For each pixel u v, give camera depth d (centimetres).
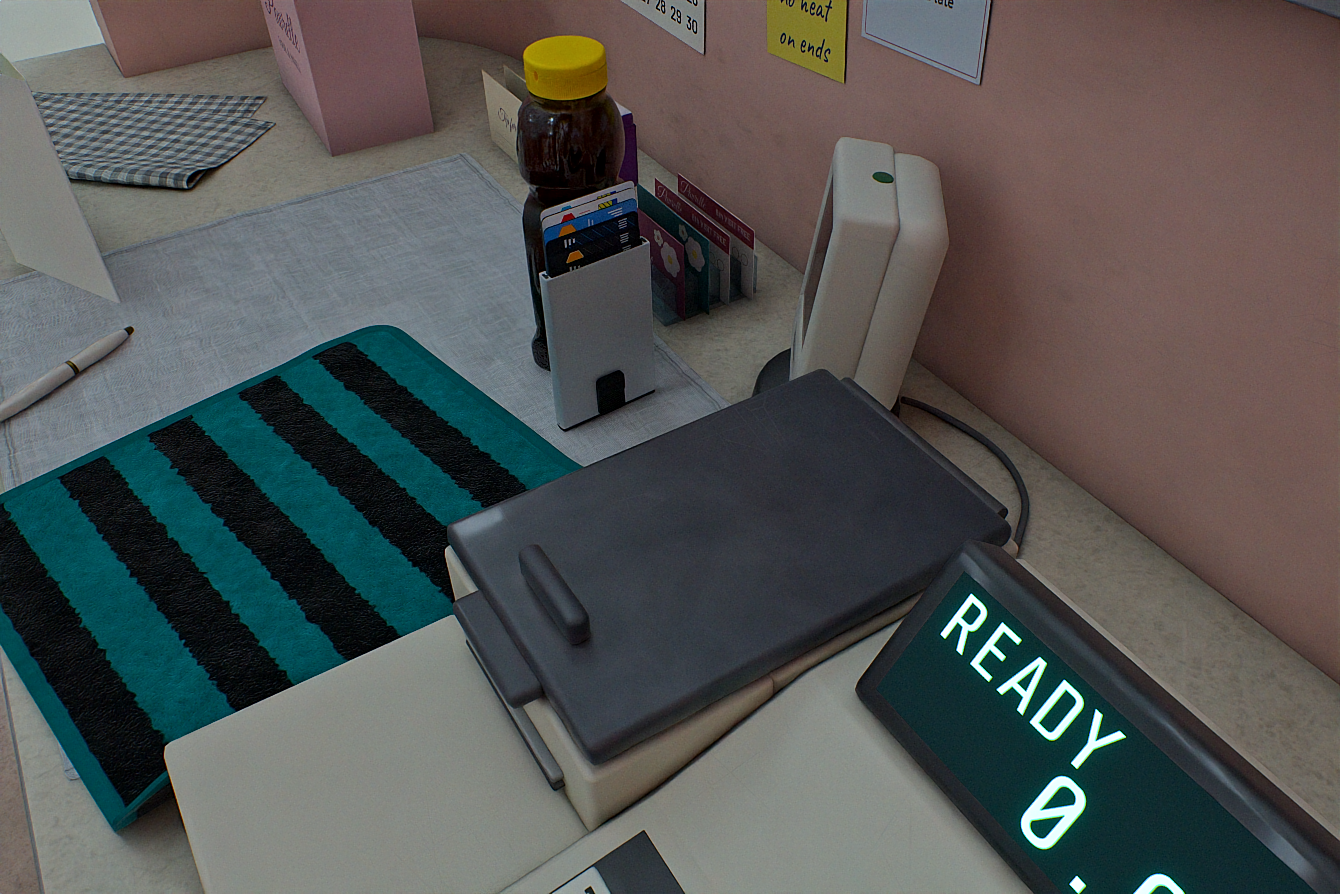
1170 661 48.5
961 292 59.6
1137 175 46.9
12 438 60.8
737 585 39.0
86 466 58.7
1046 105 49.8
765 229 74.7
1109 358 52.1
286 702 41.5
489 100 84.2
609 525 41.3
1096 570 52.6
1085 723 30.9
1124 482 54.2
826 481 42.9
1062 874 30.6
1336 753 44.9
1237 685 47.5
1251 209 42.9
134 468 58.5
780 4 63.9
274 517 55.5
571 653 36.8
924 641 34.8
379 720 40.9
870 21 57.7
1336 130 38.9
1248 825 27.7
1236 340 45.7
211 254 75.2
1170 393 49.7
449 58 100.5
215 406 62.3
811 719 36.6
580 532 41.0
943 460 44.1
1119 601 51.1
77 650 49.4
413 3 102.6
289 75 91.7
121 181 82.3
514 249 75.1
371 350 66.2
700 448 44.5
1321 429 43.8
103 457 59.2
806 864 33.8
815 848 34.0
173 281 72.7
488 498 56.4
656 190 71.8
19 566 53.3
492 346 66.7
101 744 45.7
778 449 44.4
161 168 82.6
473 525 41.4
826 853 33.8
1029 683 32.2
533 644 37.1
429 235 76.7
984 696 33.1
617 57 84.2
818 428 45.3
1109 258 49.9
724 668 36.2
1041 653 32.1
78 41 230.8
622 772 35.4
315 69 81.6
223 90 95.8
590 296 56.0
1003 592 33.3
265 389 63.4
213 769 39.4
